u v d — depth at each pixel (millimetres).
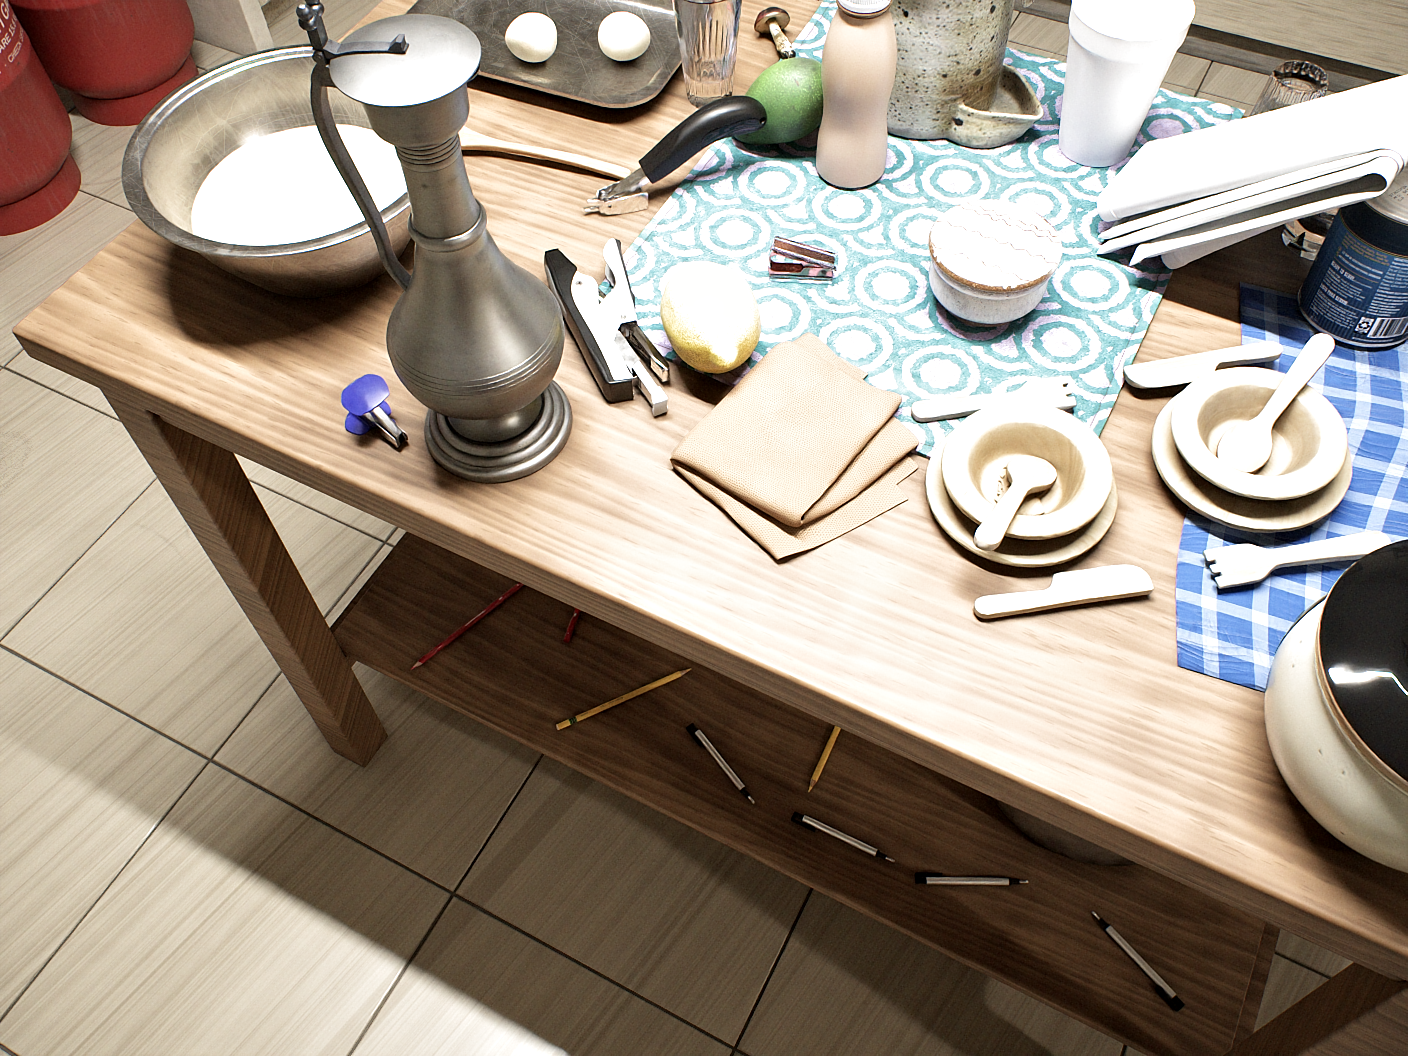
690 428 934
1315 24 2335
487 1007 1511
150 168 984
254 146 1066
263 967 1546
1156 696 795
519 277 826
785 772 1415
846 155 1044
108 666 1799
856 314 990
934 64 1041
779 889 1581
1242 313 980
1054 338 968
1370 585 684
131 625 1837
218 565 1314
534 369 831
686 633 836
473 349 809
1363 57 2338
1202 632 819
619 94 1165
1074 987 1271
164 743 1726
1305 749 689
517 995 1518
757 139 1090
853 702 800
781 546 860
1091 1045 1464
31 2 2260
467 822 1645
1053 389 926
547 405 923
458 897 1591
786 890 1580
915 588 847
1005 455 888
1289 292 994
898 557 862
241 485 1229
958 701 798
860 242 1036
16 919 1591
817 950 1536
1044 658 813
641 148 1121
